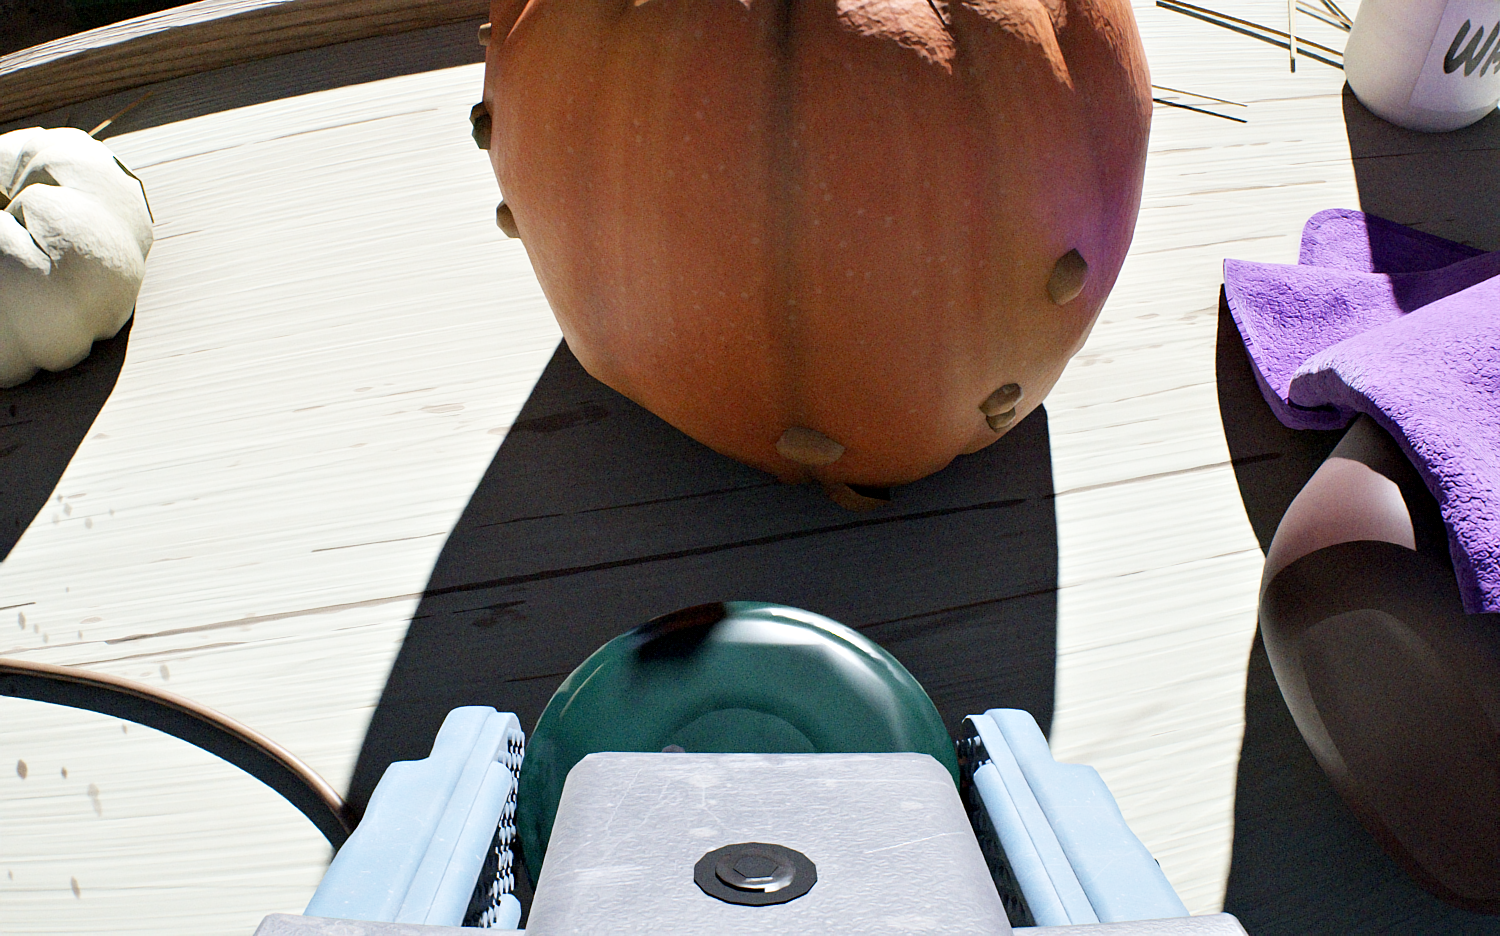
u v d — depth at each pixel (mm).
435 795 154
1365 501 211
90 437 338
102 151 342
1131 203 266
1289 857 259
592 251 250
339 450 333
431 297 365
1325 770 236
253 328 360
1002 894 160
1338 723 226
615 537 314
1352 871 255
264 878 263
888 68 210
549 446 332
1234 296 339
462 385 345
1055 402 336
